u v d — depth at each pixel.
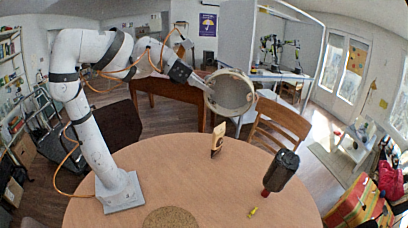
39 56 1.655
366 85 1.497
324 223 0.737
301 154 1.584
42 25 1.453
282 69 1.910
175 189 0.515
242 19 1.259
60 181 1.050
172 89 1.629
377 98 1.245
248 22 1.179
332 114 2.562
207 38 2.849
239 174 0.580
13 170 0.659
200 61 3.094
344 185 1.012
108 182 0.375
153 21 5.602
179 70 0.370
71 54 0.198
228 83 0.427
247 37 1.261
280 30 2.042
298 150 1.653
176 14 2.417
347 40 1.690
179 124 2.150
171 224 0.383
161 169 0.596
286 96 3.269
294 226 0.341
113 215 0.383
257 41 2.082
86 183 0.472
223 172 0.592
